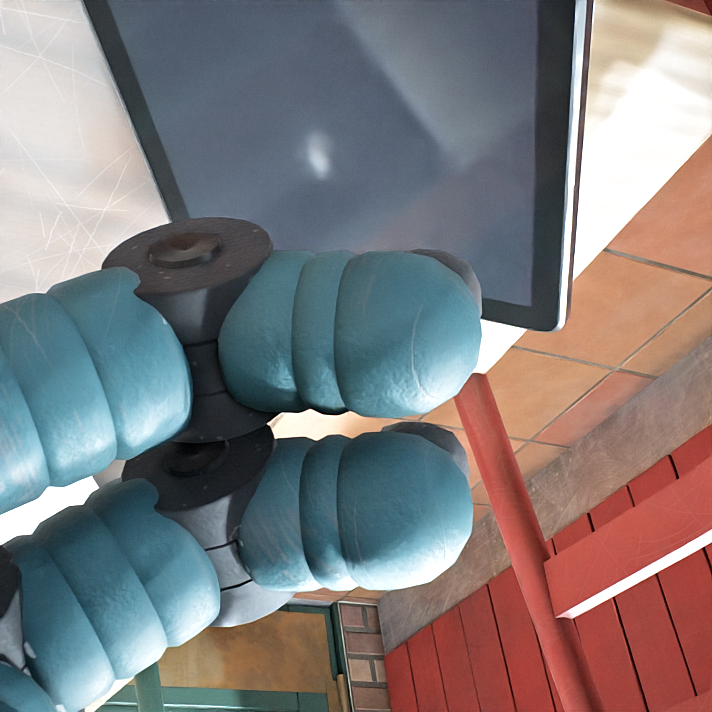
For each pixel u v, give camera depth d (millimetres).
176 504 74
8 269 311
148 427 71
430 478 73
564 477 2026
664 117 690
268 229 273
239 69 227
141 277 72
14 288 318
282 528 74
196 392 73
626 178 734
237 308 71
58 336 68
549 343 1726
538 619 810
